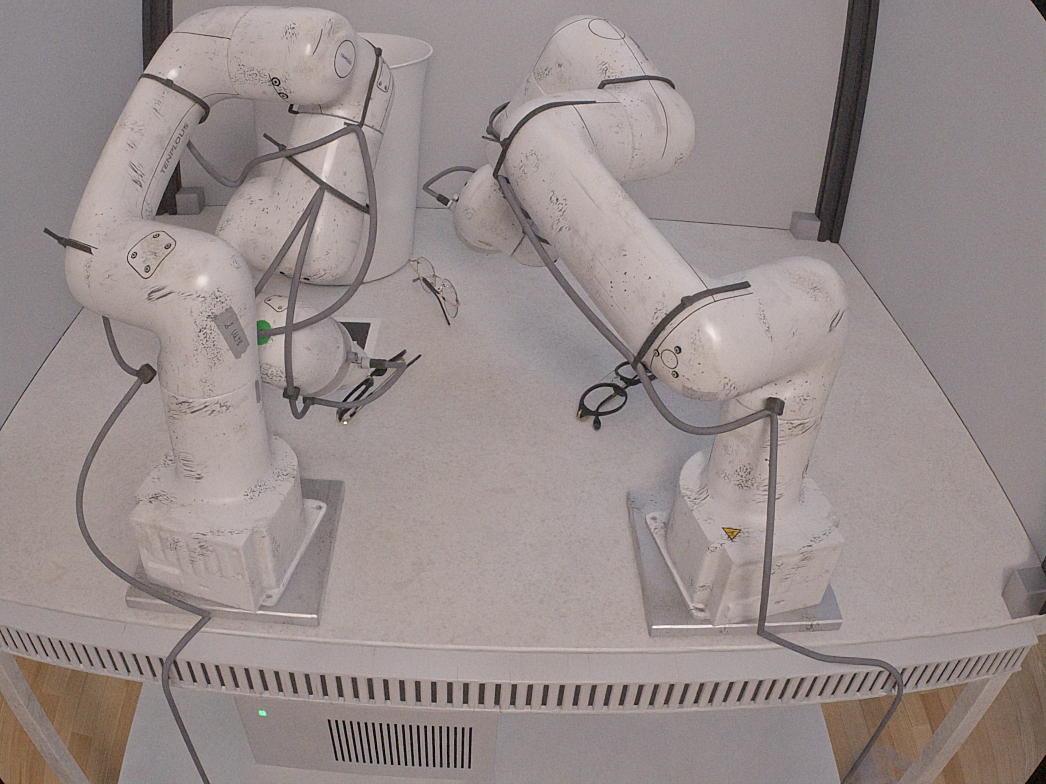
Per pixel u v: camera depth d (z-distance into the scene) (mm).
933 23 989
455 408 945
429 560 755
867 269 1278
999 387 889
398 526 788
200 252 573
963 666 682
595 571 755
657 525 780
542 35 1243
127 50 1125
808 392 621
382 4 1210
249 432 652
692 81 1283
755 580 665
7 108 787
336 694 667
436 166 1358
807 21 1221
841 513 831
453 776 1187
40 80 860
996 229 890
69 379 947
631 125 648
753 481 666
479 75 1277
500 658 673
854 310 1195
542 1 1213
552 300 1158
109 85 1084
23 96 823
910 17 1059
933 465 901
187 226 1310
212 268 573
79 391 928
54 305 996
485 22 1230
